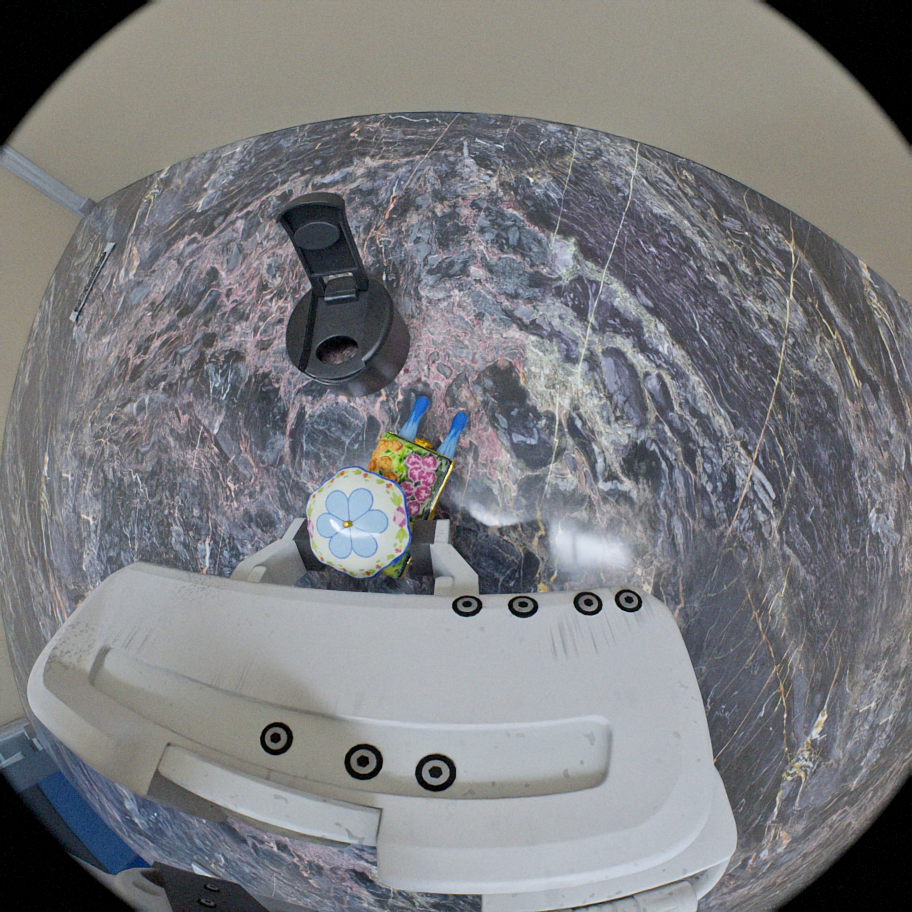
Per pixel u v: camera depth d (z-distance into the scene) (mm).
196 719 52
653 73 126
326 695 62
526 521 183
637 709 54
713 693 157
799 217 175
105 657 58
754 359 174
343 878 165
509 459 187
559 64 147
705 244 185
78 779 217
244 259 226
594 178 199
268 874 171
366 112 229
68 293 286
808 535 158
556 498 183
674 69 114
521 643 74
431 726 57
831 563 152
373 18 121
